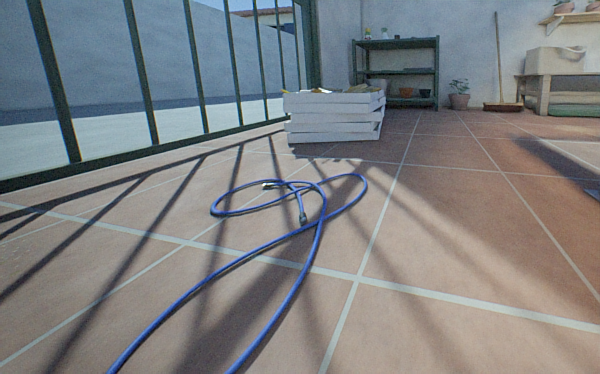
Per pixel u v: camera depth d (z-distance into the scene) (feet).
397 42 4.765
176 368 0.470
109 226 0.937
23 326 0.552
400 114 4.242
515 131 2.751
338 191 1.236
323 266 0.731
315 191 1.236
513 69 5.231
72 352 0.498
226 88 10.020
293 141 2.206
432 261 0.751
